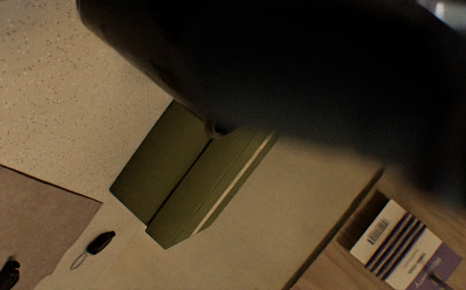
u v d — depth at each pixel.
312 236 0.553
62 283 0.467
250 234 0.570
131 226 0.557
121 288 0.597
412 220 0.478
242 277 0.565
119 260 0.602
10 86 0.199
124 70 0.288
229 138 0.375
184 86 0.182
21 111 0.220
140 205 0.396
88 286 0.572
